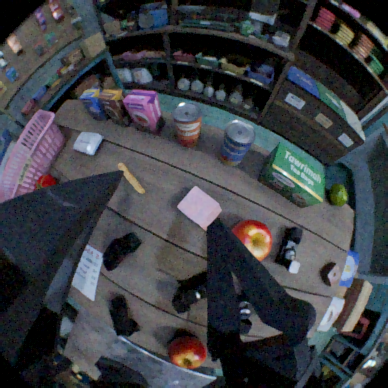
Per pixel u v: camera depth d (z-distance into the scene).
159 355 0.245
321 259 0.249
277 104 0.897
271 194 0.282
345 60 0.305
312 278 0.240
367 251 0.619
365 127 0.553
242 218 0.271
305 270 0.245
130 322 0.198
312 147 1.069
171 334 0.215
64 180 0.285
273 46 0.491
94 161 0.296
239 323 0.058
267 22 0.424
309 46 0.440
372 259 0.527
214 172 0.290
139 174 0.288
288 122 0.999
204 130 0.313
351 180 1.158
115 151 0.301
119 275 0.242
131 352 0.228
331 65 0.459
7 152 0.293
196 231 0.265
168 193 0.280
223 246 0.071
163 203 0.275
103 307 0.222
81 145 0.275
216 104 1.237
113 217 0.268
